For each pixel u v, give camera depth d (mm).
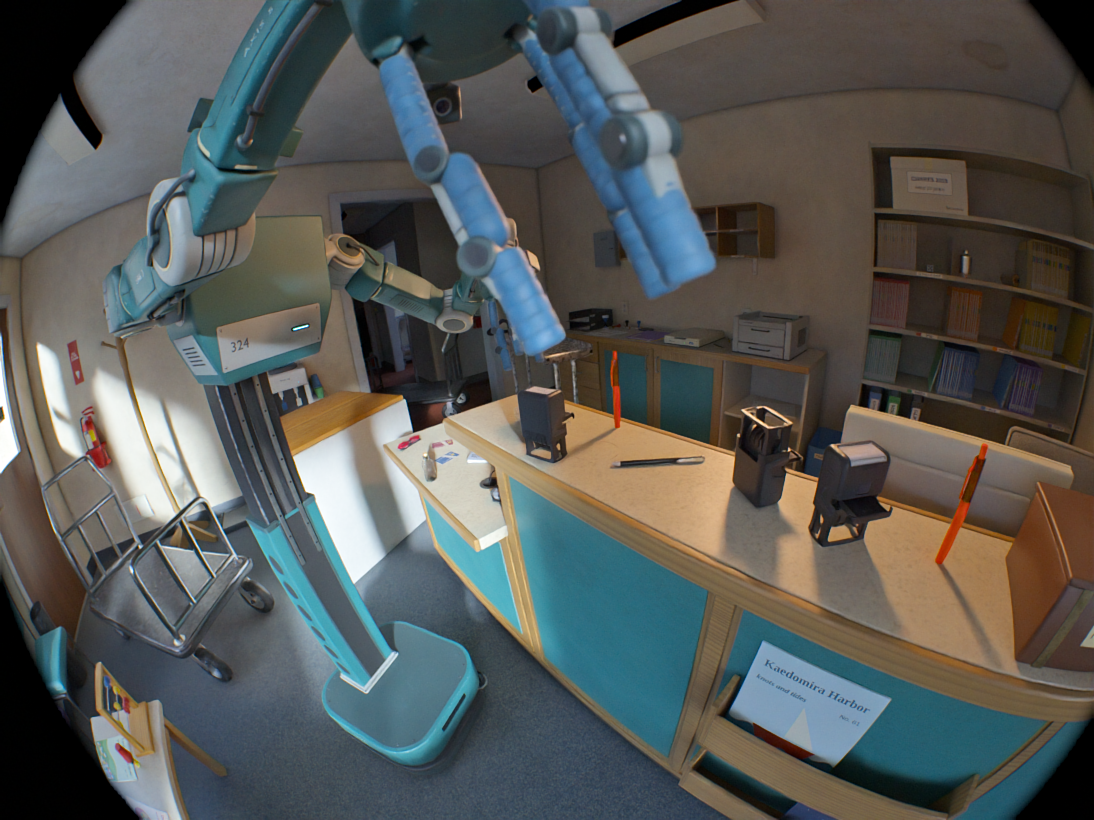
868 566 314
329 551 844
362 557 1718
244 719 831
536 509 815
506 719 1044
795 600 298
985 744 176
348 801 669
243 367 496
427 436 1557
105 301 269
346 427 1652
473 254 123
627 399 2839
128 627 761
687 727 638
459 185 119
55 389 1002
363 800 688
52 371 963
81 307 1111
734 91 1725
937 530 331
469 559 1366
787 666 414
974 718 203
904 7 578
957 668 174
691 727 627
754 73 1470
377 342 6345
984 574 247
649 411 2713
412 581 1695
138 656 843
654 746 782
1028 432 637
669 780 803
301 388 2297
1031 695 104
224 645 1136
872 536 353
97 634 778
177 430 1834
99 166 668
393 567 1786
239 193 199
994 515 332
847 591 293
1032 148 752
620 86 79
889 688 305
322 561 819
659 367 2534
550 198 3454
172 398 1781
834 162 1674
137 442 1601
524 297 126
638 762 876
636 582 625
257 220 467
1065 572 119
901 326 1487
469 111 1914
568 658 974
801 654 402
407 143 118
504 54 147
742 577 338
